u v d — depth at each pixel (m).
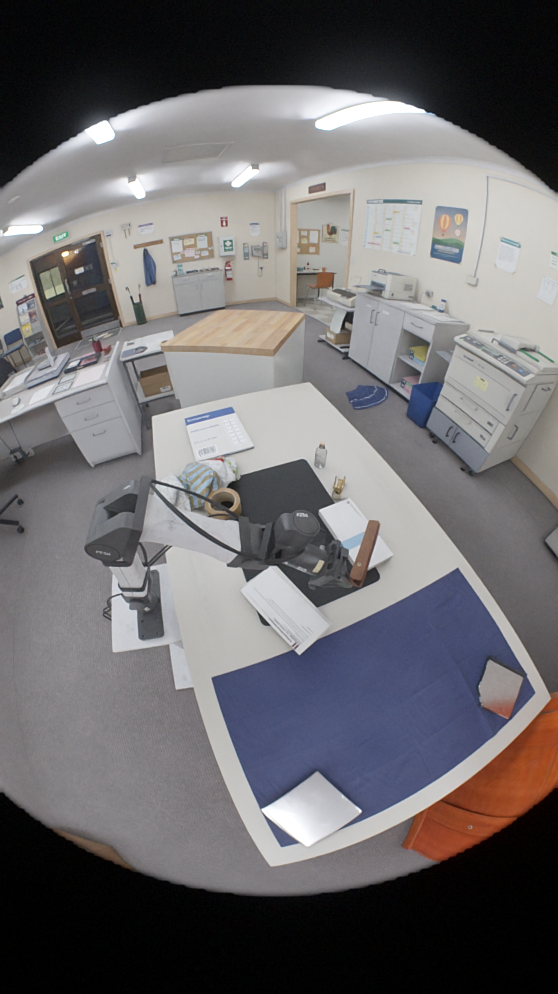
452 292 2.008
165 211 3.579
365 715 0.469
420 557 0.718
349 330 3.423
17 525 1.569
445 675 0.505
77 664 1.091
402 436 2.250
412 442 2.198
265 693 0.510
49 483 1.949
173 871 0.338
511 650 0.514
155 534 0.396
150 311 5.035
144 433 2.330
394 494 0.871
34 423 2.058
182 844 0.524
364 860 0.439
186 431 1.109
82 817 0.494
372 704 0.484
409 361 2.374
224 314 1.711
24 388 1.674
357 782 0.369
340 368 3.122
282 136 1.252
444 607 0.617
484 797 0.375
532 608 1.210
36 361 4.318
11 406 1.511
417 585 0.664
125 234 3.620
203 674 0.536
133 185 1.975
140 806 0.650
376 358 2.745
